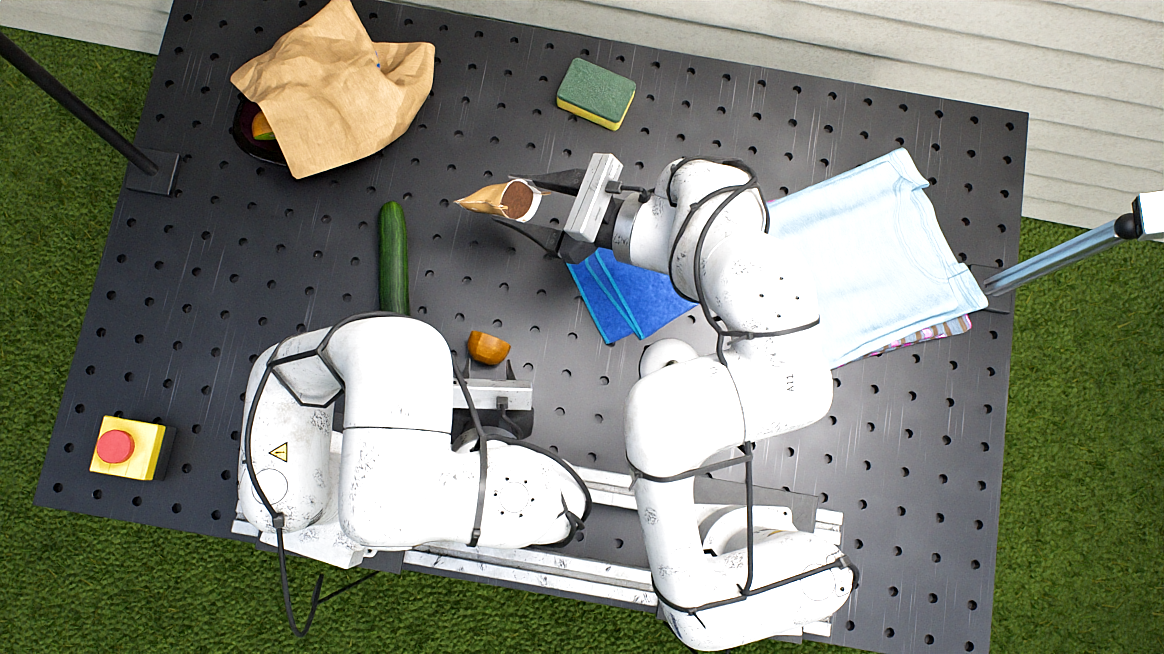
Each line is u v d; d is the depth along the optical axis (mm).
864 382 1084
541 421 1063
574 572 999
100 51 1909
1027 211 1851
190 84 1130
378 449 574
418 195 1112
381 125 1071
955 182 1136
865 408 1078
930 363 1090
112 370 1059
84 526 1723
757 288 624
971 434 1075
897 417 1077
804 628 988
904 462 1067
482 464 591
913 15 1260
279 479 719
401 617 1709
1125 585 1757
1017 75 1360
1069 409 1824
